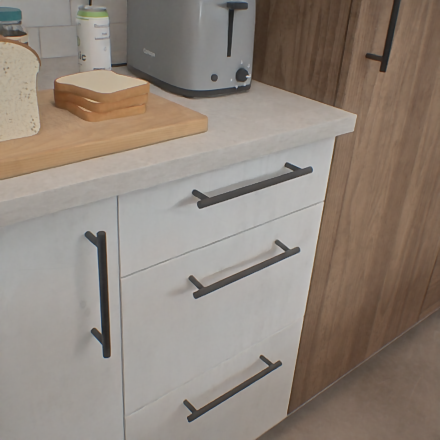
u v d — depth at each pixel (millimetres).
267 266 906
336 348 1337
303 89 994
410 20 968
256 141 773
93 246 698
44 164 623
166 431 985
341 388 1575
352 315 1321
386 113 1043
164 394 940
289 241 1000
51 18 1107
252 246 929
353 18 874
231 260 906
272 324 1082
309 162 940
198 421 1045
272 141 796
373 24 901
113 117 740
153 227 755
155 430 960
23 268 641
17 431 741
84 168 638
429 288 1609
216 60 914
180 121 751
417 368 1671
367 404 1527
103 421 854
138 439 937
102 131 693
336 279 1187
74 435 822
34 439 769
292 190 940
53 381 748
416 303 1587
